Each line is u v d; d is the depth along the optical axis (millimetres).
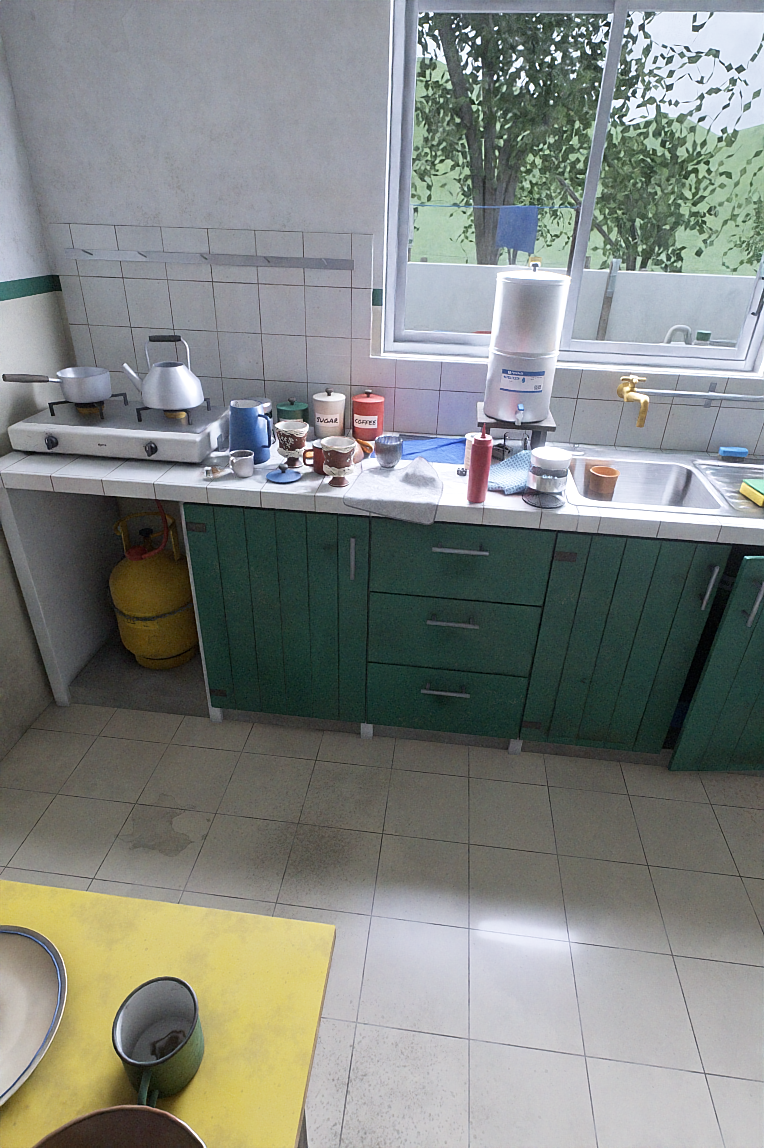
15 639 2047
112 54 1755
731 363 2027
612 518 1621
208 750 2091
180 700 2195
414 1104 1277
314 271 1964
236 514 1756
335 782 1990
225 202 1906
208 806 1896
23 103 1839
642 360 2055
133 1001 684
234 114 1792
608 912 1643
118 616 2213
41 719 2192
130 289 2056
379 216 1877
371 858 1760
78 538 2215
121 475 1766
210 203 1912
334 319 2028
